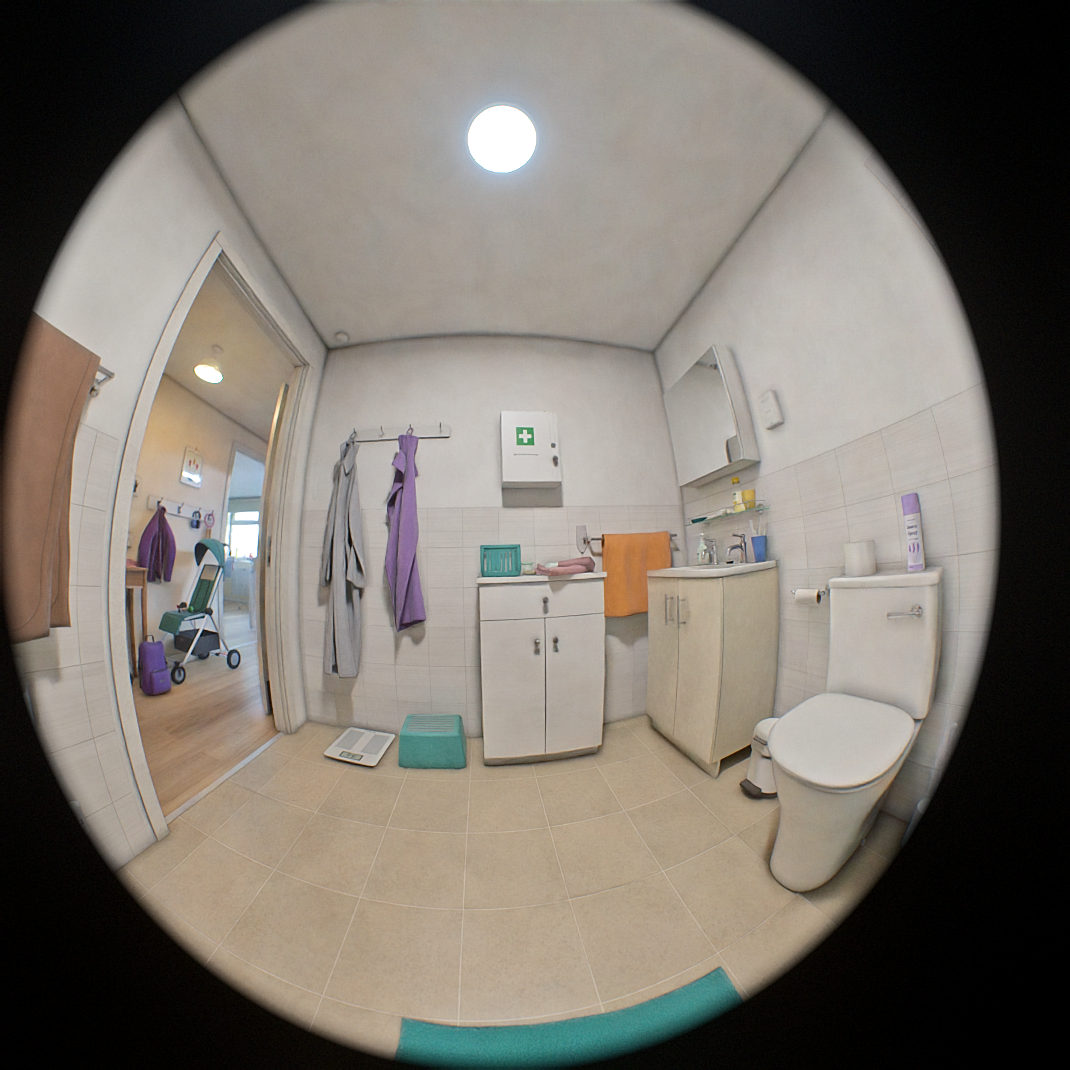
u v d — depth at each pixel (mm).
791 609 810
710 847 464
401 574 1351
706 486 1407
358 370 1669
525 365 1729
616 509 1611
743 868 339
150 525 1250
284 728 1123
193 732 811
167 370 1299
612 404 1723
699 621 976
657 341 1702
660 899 361
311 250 962
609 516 1602
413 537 1400
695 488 1508
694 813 626
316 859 481
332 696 1355
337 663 1217
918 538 268
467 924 371
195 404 1724
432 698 1397
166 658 1180
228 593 4905
